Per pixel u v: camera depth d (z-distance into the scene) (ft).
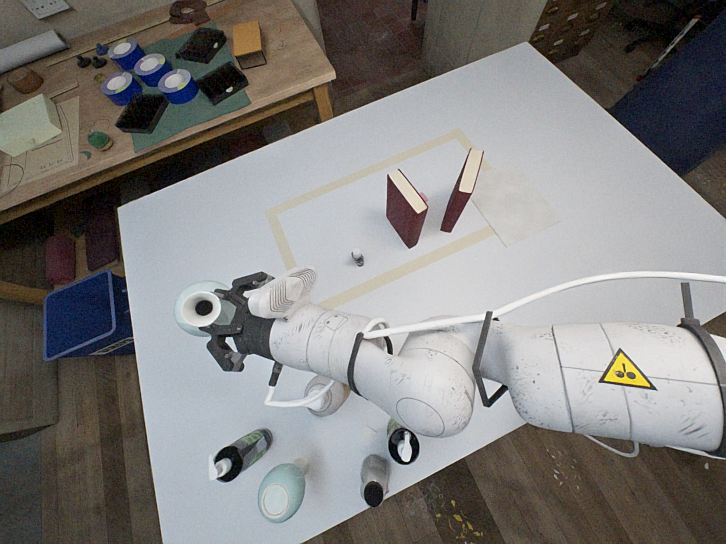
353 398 2.368
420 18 8.142
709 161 5.700
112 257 5.090
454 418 0.594
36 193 3.027
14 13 3.593
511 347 0.597
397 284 2.695
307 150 3.390
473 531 3.908
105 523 4.288
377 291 2.687
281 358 0.904
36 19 3.723
